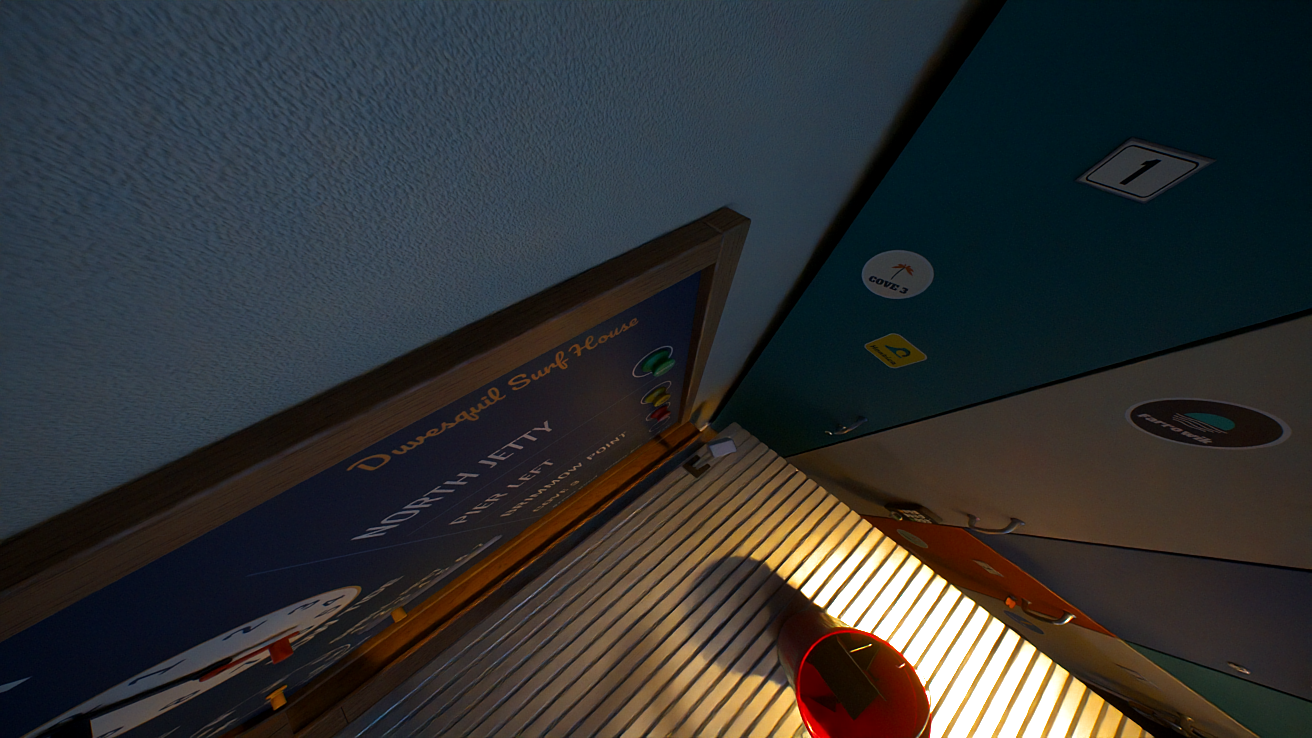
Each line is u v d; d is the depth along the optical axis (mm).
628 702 687
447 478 326
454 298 181
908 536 1051
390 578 466
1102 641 737
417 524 371
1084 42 227
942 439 615
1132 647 685
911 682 595
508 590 1468
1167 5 200
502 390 262
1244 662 514
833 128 282
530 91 128
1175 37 205
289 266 125
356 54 95
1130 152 246
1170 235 262
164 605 214
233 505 164
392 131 113
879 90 279
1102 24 218
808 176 321
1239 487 352
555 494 723
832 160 326
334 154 109
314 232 121
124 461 143
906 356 531
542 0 110
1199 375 310
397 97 107
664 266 237
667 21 139
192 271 110
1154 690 737
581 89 139
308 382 167
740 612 770
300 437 162
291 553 259
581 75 135
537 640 737
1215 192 235
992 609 1018
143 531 144
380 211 129
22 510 133
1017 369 424
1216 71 204
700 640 742
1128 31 214
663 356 416
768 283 513
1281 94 196
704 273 312
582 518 880
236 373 143
